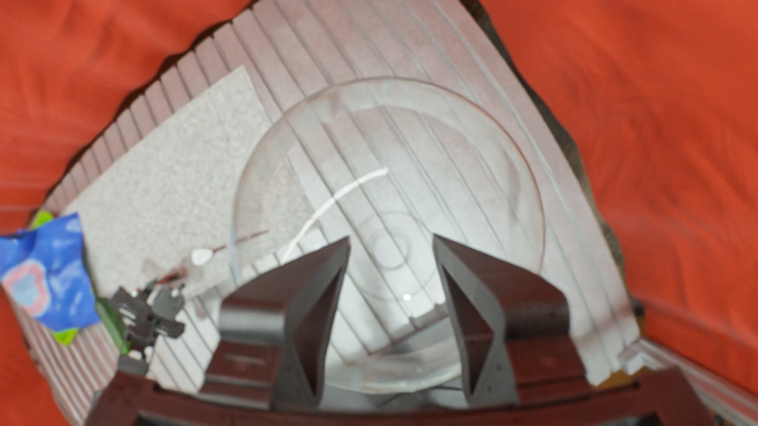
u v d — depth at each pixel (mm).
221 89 533
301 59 524
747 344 260
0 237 456
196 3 457
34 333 616
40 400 576
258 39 528
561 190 506
